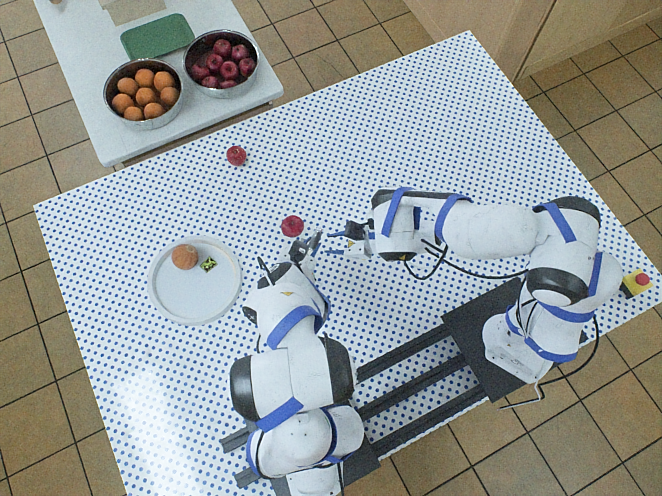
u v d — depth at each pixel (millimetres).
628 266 1695
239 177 1797
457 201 1049
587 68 3143
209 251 1680
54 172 2810
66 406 2353
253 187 1783
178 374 1540
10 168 2814
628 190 2827
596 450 2320
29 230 2678
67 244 1691
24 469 2253
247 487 1428
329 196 1774
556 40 2911
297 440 840
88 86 1929
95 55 1985
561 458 2305
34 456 2272
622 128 2981
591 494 2252
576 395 2411
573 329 1140
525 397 2402
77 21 2048
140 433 1476
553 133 2960
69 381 2395
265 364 828
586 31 2996
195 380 1535
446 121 1900
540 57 2996
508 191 1794
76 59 1976
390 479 2261
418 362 1566
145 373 1540
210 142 1849
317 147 1848
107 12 2068
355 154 1840
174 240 1703
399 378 1547
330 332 1596
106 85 1835
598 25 3005
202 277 1646
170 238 1706
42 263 2611
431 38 3212
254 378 816
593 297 985
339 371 823
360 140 1862
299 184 1790
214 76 1952
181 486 1426
